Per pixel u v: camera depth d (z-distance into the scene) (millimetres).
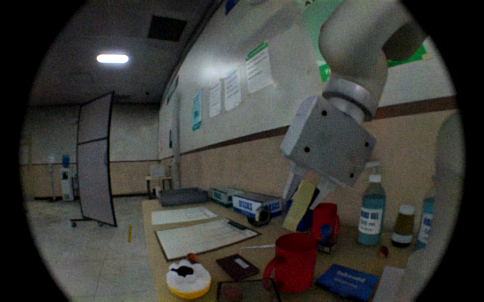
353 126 168
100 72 2426
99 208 1651
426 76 239
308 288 236
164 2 1329
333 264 277
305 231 509
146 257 1377
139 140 4695
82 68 2037
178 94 2572
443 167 99
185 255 379
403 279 120
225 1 1219
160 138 4543
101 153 1642
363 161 179
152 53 2394
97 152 1653
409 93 298
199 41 1795
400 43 110
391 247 278
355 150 175
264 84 845
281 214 717
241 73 1023
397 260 222
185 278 229
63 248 1029
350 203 493
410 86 291
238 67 1048
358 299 163
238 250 423
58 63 1543
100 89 3115
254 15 867
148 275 1083
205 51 1587
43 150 2680
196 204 968
